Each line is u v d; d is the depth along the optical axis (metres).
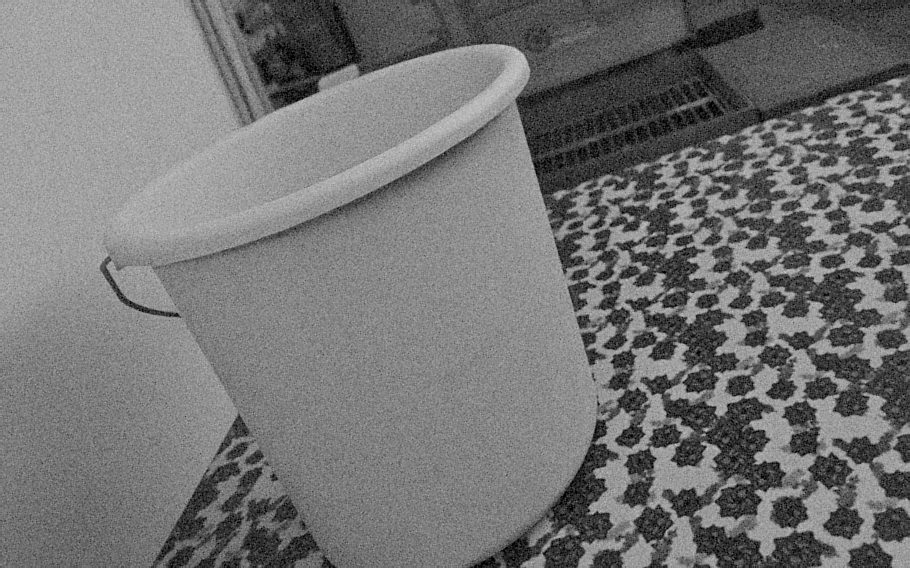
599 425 0.563
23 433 0.520
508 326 0.475
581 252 0.822
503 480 0.472
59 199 0.623
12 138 0.598
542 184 1.314
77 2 0.731
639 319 0.670
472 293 0.457
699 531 0.450
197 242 0.401
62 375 0.567
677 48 2.331
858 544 0.409
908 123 0.841
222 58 0.951
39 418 0.536
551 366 0.503
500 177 0.484
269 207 0.399
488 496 0.468
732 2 2.144
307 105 0.669
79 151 0.665
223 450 0.703
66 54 0.691
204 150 0.614
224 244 0.399
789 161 0.854
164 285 0.468
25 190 0.593
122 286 0.659
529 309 0.491
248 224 0.396
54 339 0.571
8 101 0.607
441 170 0.446
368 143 0.678
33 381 0.542
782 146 0.896
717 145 0.963
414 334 0.440
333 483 0.459
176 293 0.456
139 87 0.779
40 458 0.526
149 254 0.415
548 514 0.501
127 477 0.593
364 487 0.455
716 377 0.568
